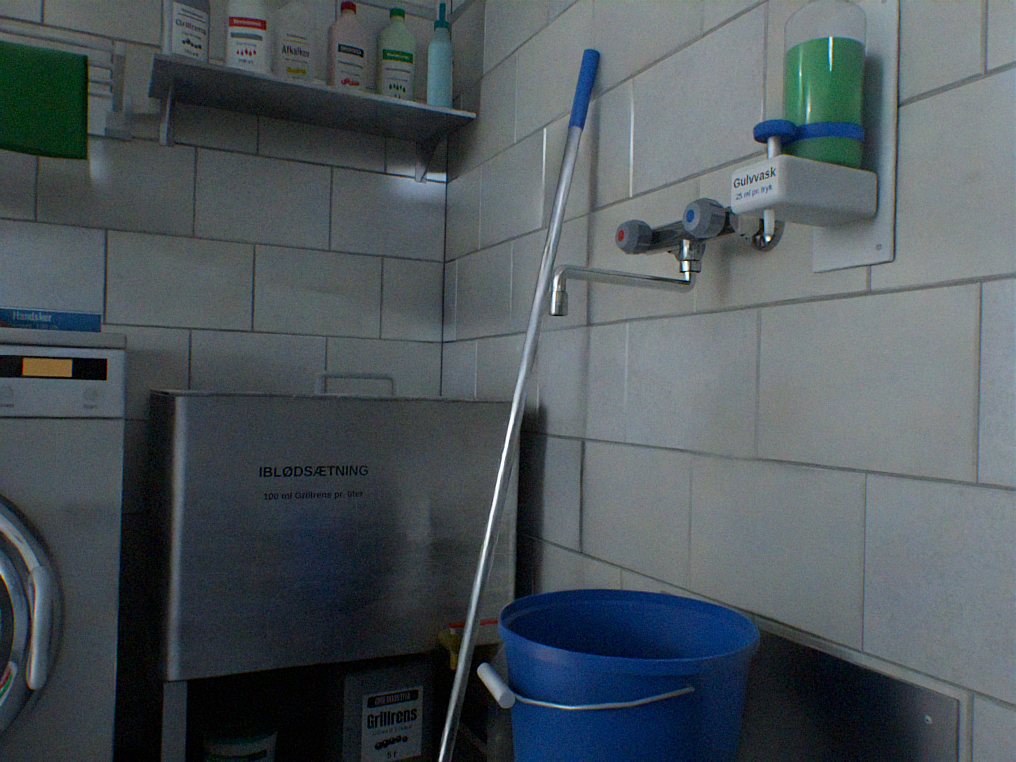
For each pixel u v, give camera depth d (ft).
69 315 5.093
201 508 4.247
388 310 6.597
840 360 3.138
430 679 5.445
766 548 3.455
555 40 5.221
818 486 3.217
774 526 3.418
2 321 4.449
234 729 5.197
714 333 3.787
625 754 2.623
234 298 6.078
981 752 2.599
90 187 5.661
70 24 5.606
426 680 5.412
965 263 2.695
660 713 2.609
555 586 5.022
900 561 2.879
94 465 3.927
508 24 5.846
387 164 6.591
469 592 4.908
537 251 5.357
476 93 6.321
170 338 5.888
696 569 3.852
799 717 3.241
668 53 4.163
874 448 2.989
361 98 5.716
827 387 3.190
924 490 2.803
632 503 4.326
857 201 2.917
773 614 3.408
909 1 2.912
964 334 2.690
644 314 4.280
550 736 2.732
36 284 5.521
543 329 5.262
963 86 2.718
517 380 4.526
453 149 6.707
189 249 5.942
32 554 3.703
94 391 3.903
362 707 5.187
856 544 3.048
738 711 2.802
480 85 6.258
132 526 5.780
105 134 5.628
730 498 3.660
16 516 3.737
